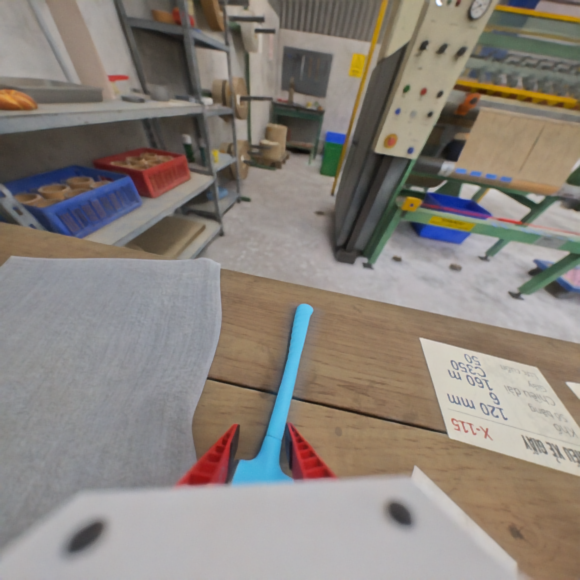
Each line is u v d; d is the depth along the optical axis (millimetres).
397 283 1623
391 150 1103
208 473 97
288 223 2122
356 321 253
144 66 1267
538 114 1097
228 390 179
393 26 1242
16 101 496
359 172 1336
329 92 3996
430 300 1525
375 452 160
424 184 2642
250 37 2133
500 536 136
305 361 207
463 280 1771
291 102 3849
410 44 874
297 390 186
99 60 798
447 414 187
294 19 3467
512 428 185
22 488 125
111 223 875
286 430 147
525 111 1098
